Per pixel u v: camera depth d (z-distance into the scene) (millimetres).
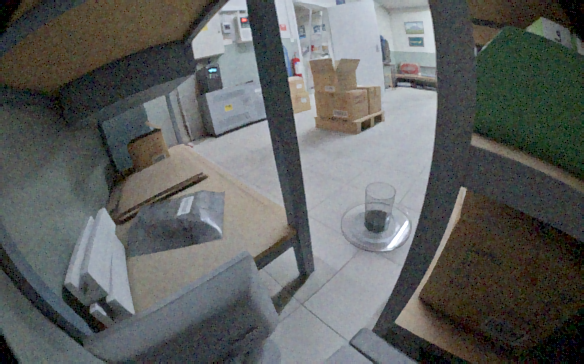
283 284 589
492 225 185
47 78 201
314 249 699
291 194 440
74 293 192
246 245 464
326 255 666
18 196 138
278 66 321
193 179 786
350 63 1500
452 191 157
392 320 314
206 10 383
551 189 63
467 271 225
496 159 110
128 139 1376
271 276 623
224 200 655
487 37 548
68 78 312
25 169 179
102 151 1030
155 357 170
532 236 132
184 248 474
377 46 2977
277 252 483
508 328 138
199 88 2249
